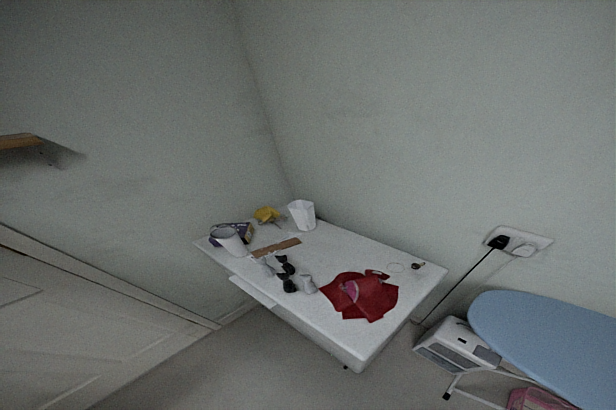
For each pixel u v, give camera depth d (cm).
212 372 123.3
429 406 109.7
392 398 112.5
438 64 43.2
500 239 60.1
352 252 82.2
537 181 48.3
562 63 34.6
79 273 71.4
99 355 96.9
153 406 111.0
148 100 58.9
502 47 36.9
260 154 90.2
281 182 106.4
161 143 66.3
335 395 113.8
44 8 42.0
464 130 49.0
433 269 74.8
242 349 133.3
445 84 44.9
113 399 113.6
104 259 74.7
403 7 40.1
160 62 56.2
